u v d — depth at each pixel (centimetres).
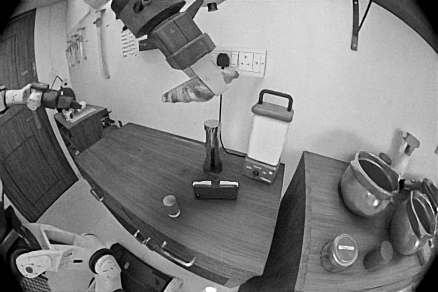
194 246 30.8
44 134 87.1
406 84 19.5
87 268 29.5
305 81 38.9
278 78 42.2
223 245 31.4
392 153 32.3
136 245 92.1
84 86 92.8
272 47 37.7
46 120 86.0
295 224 33.4
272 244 48.6
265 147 42.0
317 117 42.7
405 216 13.3
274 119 37.1
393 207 23.9
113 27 52.7
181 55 15.4
